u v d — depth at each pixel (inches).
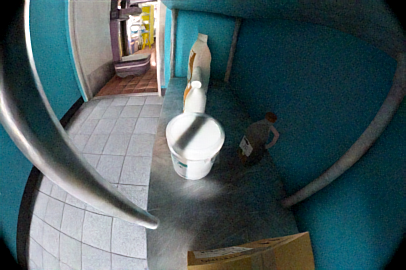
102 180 4.28
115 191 5.27
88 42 32.74
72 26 19.83
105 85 57.08
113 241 15.31
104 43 45.20
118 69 59.83
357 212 5.42
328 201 10.33
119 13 37.07
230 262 5.51
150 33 154.79
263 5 12.09
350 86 7.75
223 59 43.12
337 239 6.46
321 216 10.67
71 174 2.49
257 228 13.92
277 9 11.55
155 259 9.89
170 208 15.14
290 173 18.96
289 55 17.35
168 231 12.89
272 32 20.09
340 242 5.77
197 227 13.78
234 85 44.51
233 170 20.52
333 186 10.15
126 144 32.49
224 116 30.48
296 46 15.11
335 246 6.15
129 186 24.62
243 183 18.97
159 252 10.68
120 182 24.76
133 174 26.86
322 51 10.50
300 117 17.11
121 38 56.40
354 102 7.59
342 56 7.64
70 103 35.08
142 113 42.54
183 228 13.47
